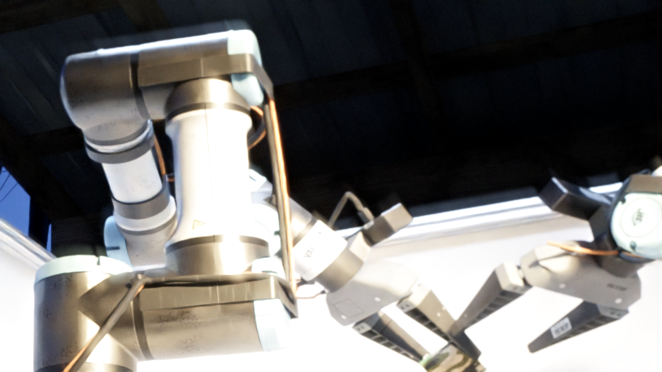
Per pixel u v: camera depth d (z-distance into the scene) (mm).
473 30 3445
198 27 3486
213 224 1046
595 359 1709
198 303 1028
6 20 3421
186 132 1081
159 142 3992
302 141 3950
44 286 1081
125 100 1106
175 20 3444
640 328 1698
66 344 1046
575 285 1198
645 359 1682
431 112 3506
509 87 3650
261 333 1025
